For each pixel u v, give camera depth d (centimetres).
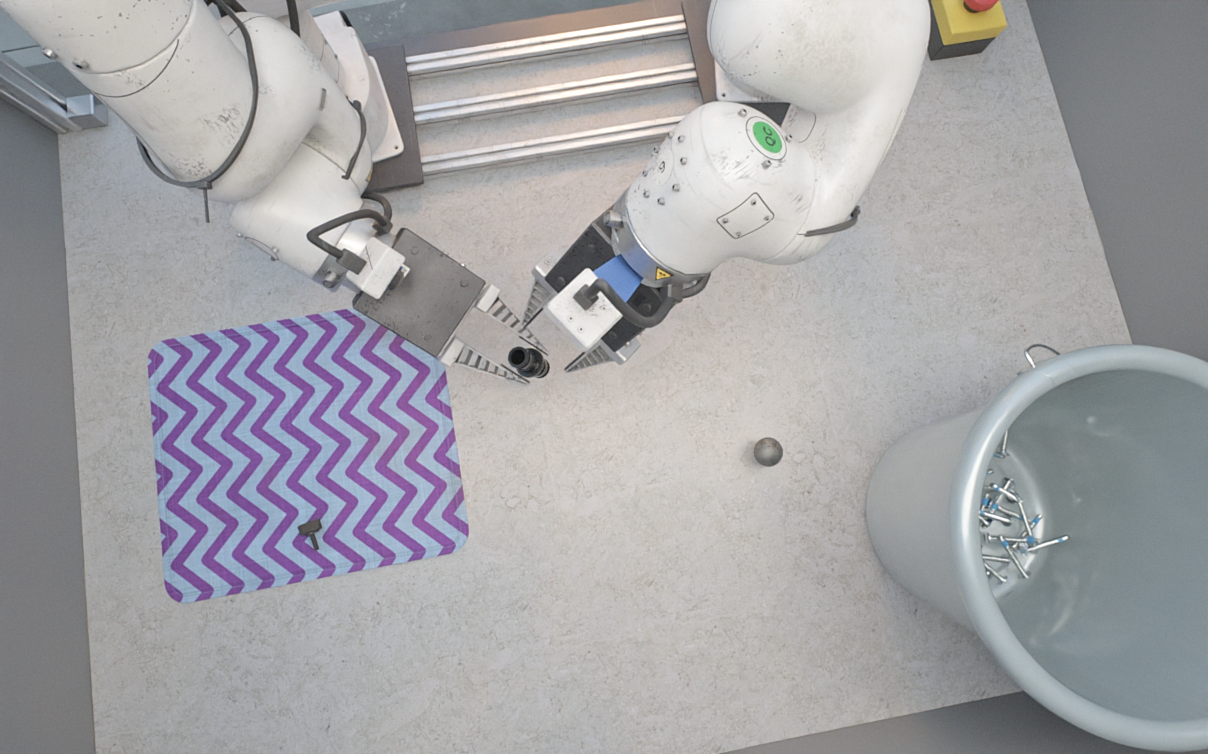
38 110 75.9
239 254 78.2
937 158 81.5
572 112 81.7
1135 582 62.0
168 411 74.8
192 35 35.3
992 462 75.5
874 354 77.5
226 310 77.1
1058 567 70.8
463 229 79.1
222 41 37.9
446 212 79.4
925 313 78.4
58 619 67.7
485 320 77.4
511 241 79.0
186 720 70.1
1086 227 80.4
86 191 79.1
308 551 72.7
